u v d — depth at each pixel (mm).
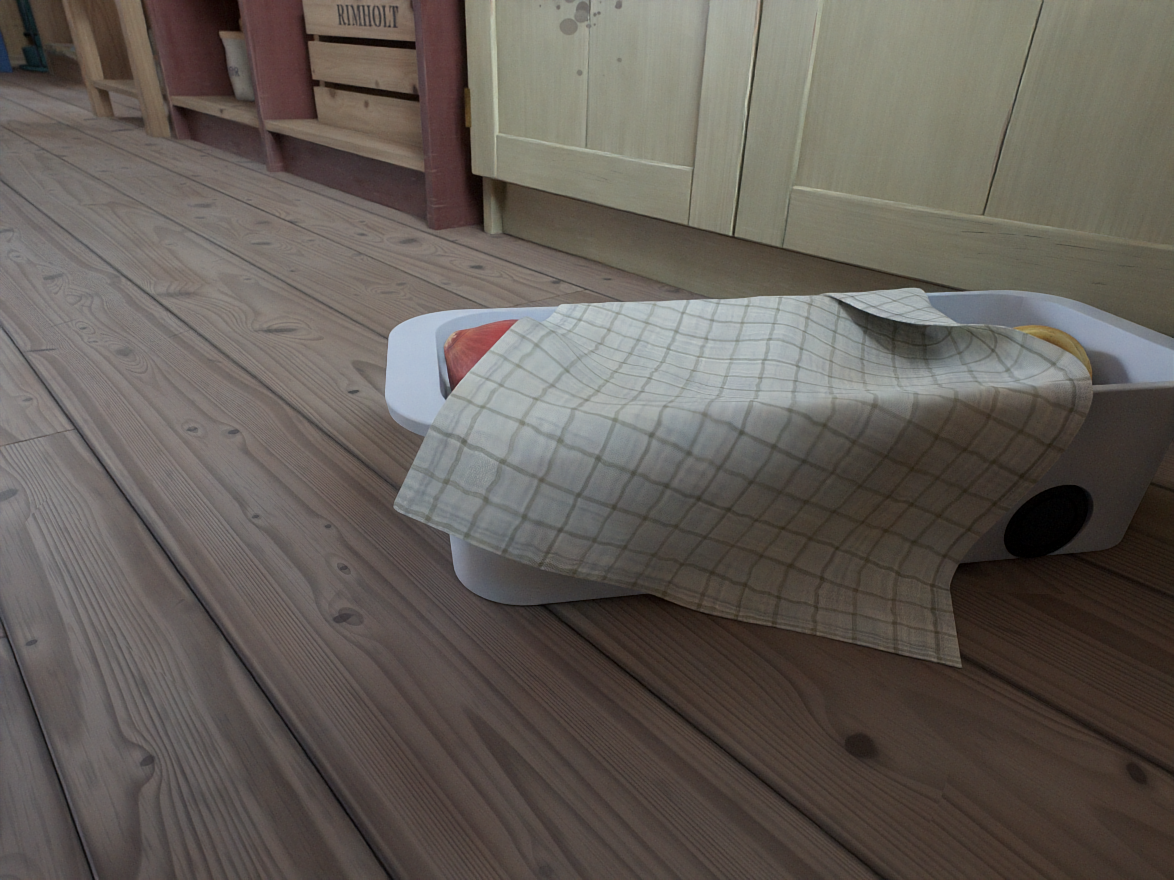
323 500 523
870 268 744
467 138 1207
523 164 1081
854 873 301
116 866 297
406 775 333
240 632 408
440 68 1139
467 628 415
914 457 416
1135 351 507
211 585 442
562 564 397
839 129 734
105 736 349
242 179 1566
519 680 383
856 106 717
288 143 1606
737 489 404
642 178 925
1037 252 635
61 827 311
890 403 403
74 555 464
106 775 331
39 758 339
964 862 307
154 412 633
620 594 438
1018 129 626
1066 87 596
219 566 457
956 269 685
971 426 413
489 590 430
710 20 797
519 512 378
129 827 311
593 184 990
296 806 319
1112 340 523
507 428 368
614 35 904
